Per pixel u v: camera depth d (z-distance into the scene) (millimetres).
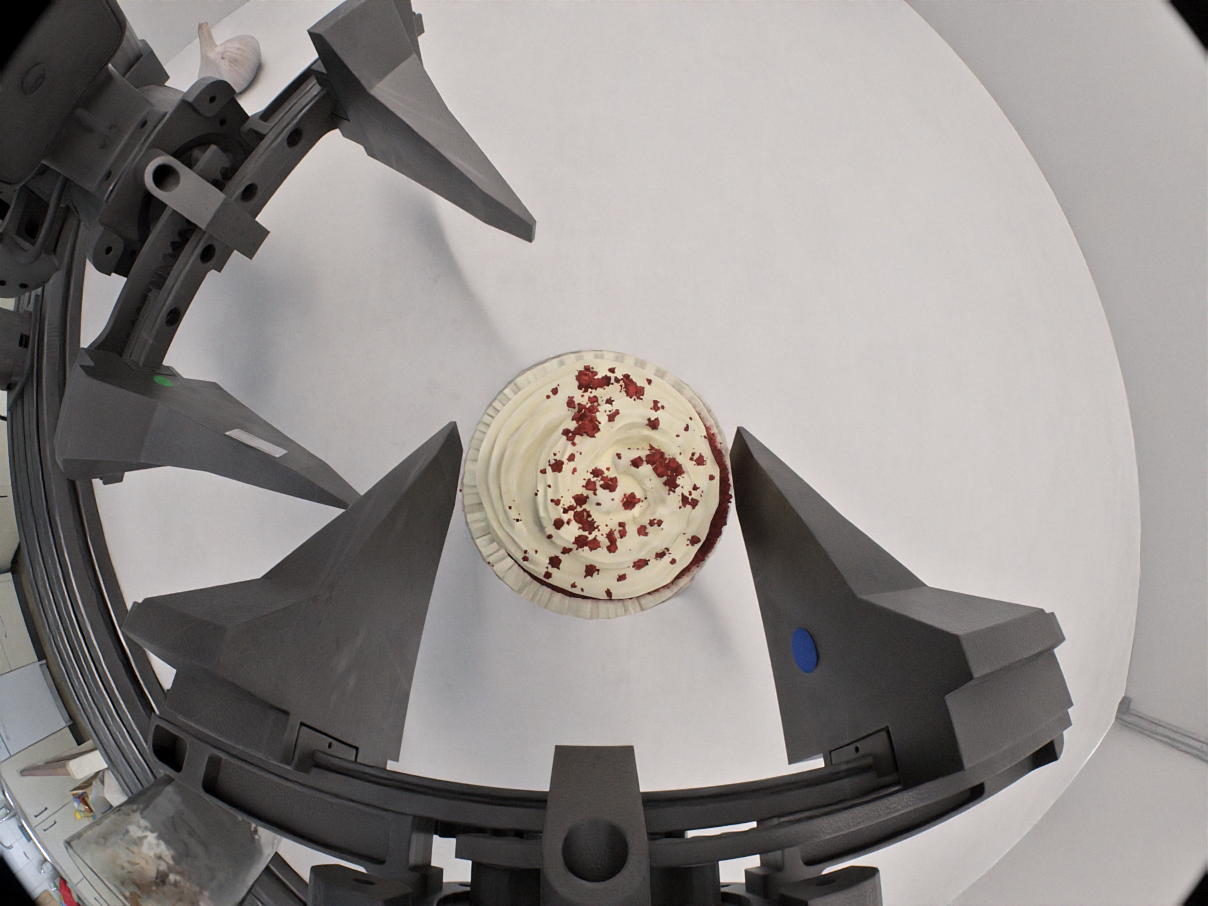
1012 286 199
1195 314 102
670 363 177
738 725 179
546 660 172
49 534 106
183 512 157
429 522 90
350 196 166
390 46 61
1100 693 218
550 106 174
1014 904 134
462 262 171
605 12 177
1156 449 189
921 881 195
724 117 182
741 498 102
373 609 69
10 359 79
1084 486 206
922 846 193
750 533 98
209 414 75
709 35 182
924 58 201
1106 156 128
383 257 168
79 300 138
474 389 171
